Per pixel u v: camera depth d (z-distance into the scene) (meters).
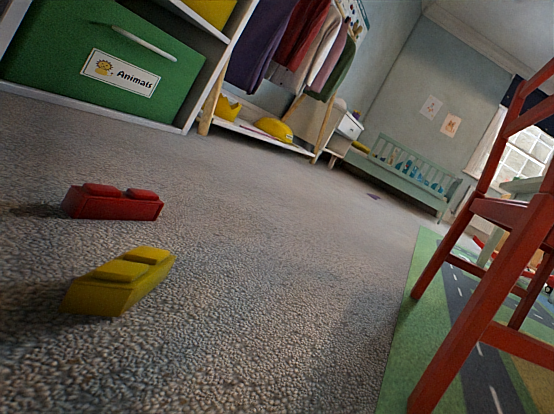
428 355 0.336
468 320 0.227
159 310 0.210
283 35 1.035
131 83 0.592
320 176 1.383
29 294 0.174
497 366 0.403
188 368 0.181
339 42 1.292
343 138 2.057
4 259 0.187
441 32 2.950
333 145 2.051
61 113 0.467
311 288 0.351
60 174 0.307
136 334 0.185
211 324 0.223
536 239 0.228
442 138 3.054
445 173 2.288
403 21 2.576
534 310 0.940
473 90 3.056
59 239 0.225
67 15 0.461
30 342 0.151
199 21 0.641
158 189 0.390
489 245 1.215
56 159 0.330
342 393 0.225
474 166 3.185
